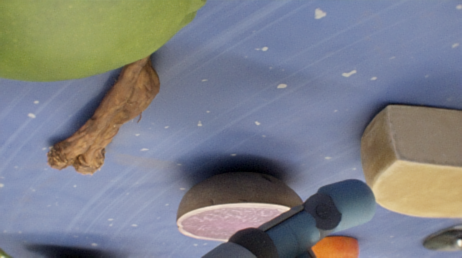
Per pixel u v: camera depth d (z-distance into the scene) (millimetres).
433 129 268
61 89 227
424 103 270
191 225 308
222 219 305
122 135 266
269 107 258
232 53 218
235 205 287
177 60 218
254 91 244
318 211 215
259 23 204
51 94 229
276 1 194
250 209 295
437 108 276
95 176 303
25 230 363
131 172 303
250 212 300
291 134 284
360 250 496
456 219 444
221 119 263
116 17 99
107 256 431
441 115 273
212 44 212
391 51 229
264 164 313
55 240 386
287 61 227
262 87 242
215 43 211
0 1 91
